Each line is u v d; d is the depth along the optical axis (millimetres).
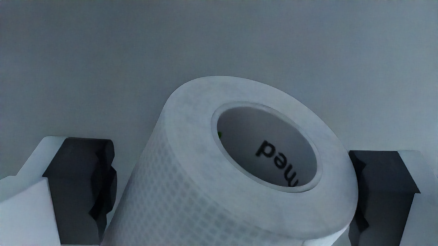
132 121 228
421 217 84
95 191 91
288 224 75
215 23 211
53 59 234
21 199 83
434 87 193
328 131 103
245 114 99
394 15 192
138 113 227
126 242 93
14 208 82
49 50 234
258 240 75
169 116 84
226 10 209
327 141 100
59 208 91
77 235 94
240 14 208
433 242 83
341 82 201
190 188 76
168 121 83
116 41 224
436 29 189
